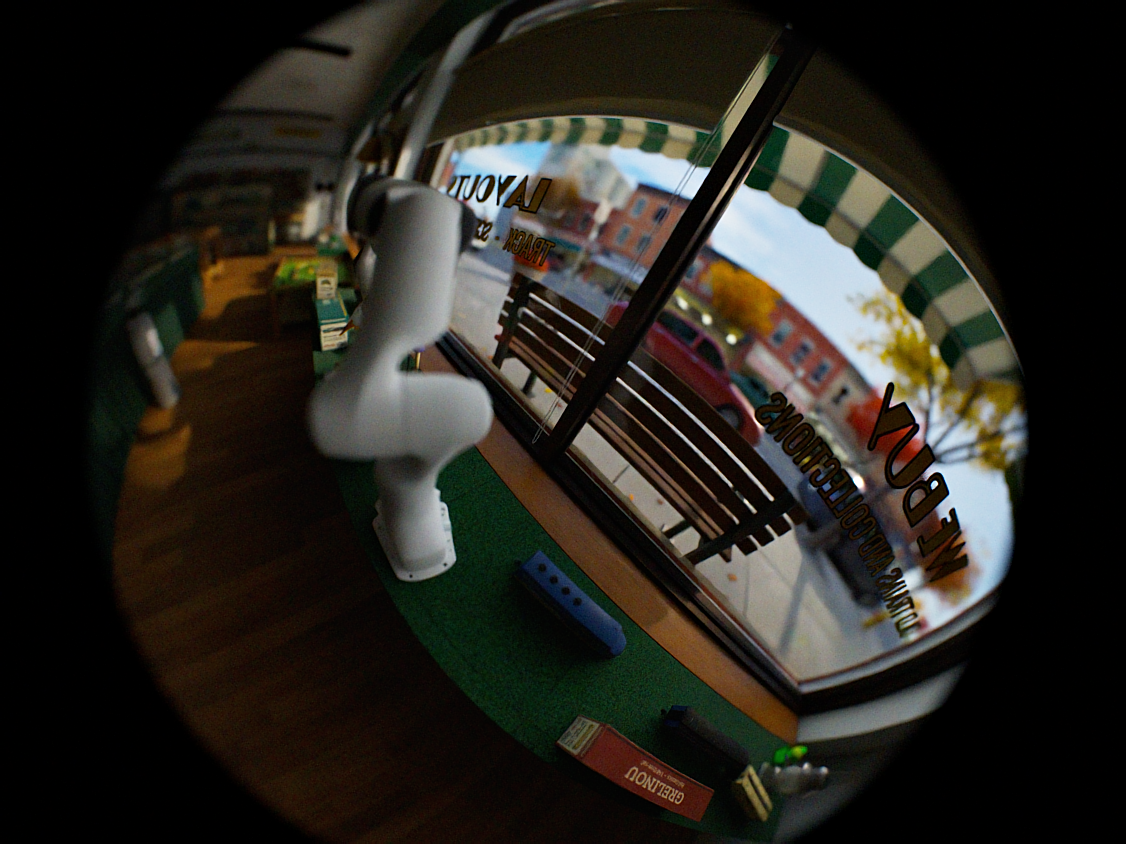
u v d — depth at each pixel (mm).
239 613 275
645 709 330
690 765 201
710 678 418
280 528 587
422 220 177
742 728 277
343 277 1442
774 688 379
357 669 436
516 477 714
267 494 623
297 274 1158
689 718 265
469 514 562
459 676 295
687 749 241
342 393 193
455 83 400
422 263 196
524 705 290
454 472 627
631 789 128
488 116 423
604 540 681
